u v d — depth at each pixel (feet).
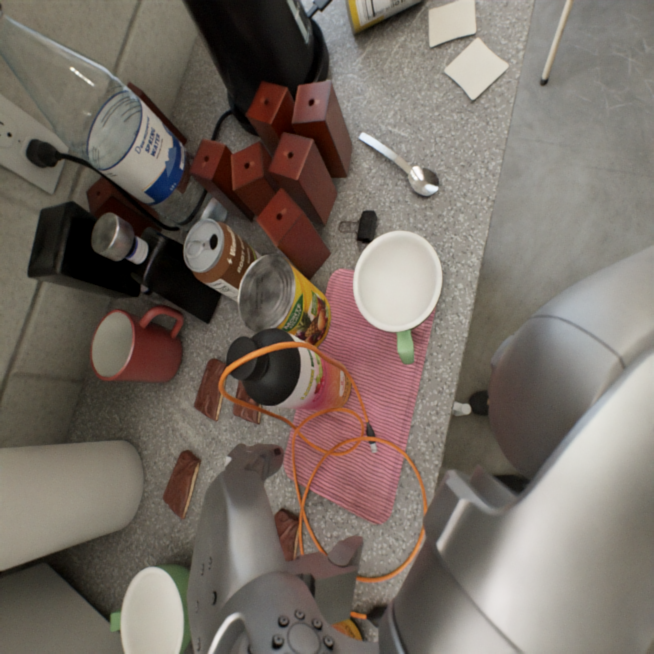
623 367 0.337
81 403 1.896
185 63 2.159
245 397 1.486
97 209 1.652
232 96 1.693
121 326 1.589
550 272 3.829
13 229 1.522
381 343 1.336
